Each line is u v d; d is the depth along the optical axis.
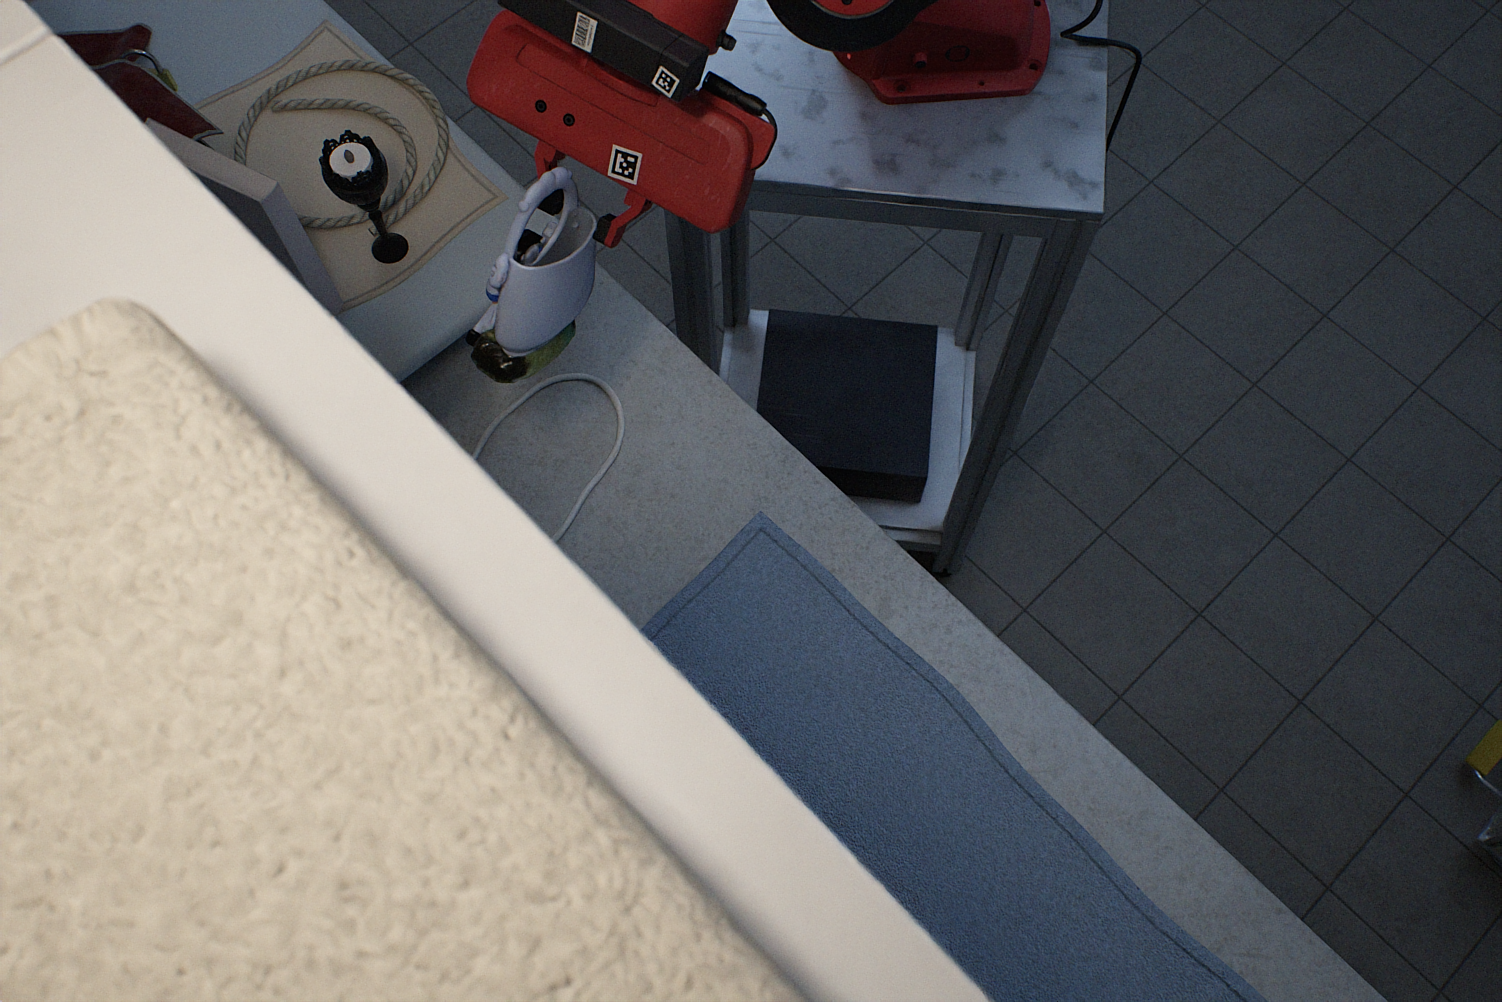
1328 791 2.121
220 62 1.395
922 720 1.220
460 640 0.335
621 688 0.393
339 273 1.297
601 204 2.535
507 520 0.413
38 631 0.327
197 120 1.293
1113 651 2.204
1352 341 2.442
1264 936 1.157
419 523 0.412
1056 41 1.377
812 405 2.094
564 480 1.314
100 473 0.343
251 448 0.349
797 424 2.080
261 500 0.341
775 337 2.141
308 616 0.329
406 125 1.367
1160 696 2.176
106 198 0.457
